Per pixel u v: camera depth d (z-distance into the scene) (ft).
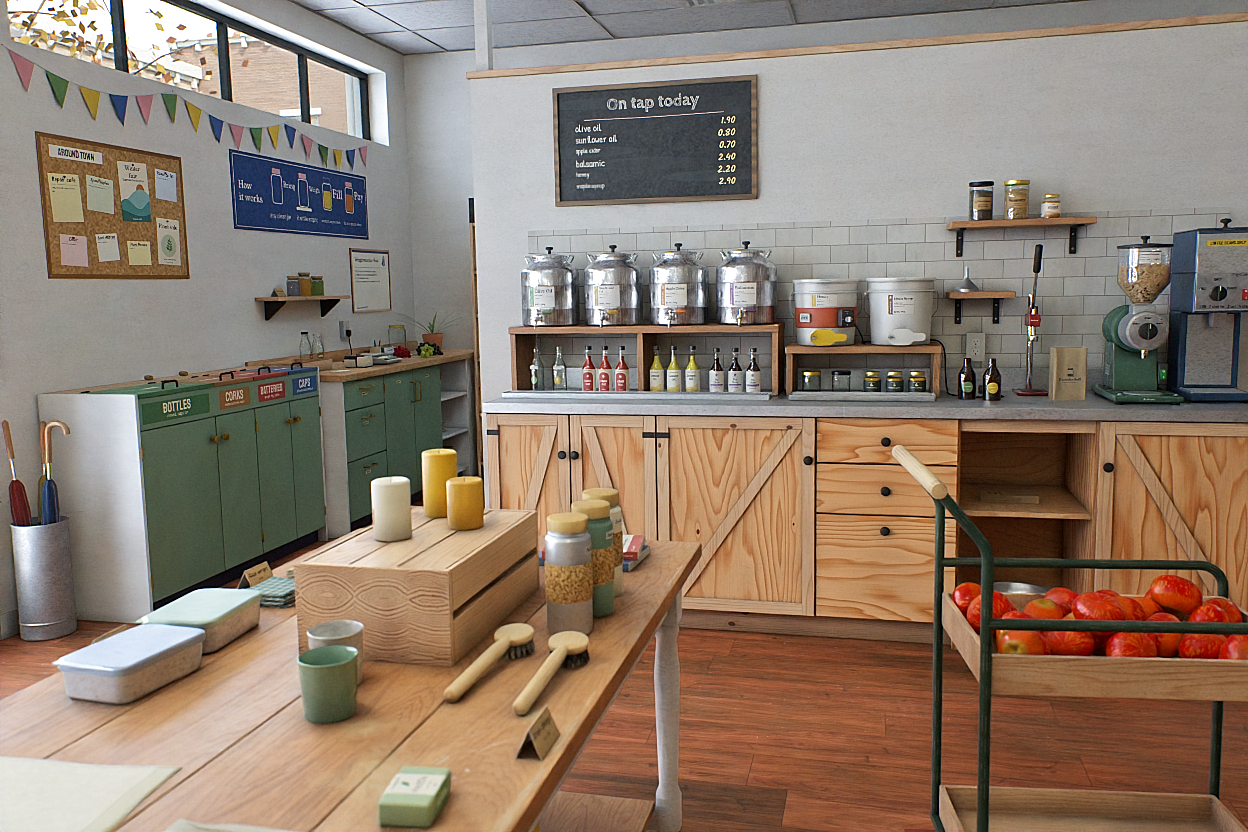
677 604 7.244
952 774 9.234
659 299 13.636
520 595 6.068
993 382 12.352
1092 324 13.226
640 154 14.359
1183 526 11.467
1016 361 13.498
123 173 15.402
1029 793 7.608
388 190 23.734
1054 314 13.319
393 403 19.959
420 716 4.517
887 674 11.584
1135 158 12.921
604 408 12.865
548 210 14.814
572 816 7.340
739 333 14.322
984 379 12.420
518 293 15.074
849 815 8.555
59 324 14.258
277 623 5.822
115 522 13.779
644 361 13.800
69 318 14.431
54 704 4.745
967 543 13.881
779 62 13.803
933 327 13.695
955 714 10.497
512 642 5.162
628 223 14.556
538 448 13.213
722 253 13.590
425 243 24.854
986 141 13.307
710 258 14.294
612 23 21.848
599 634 5.528
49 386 14.098
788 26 22.248
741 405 12.452
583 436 13.048
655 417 12.799
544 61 23.619
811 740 9.954
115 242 15.249
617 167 14.459
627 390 14.003
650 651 12.434
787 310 14.126
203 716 4.570
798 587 12.617
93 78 14.841
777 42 22.341
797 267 14.025
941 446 12.010
